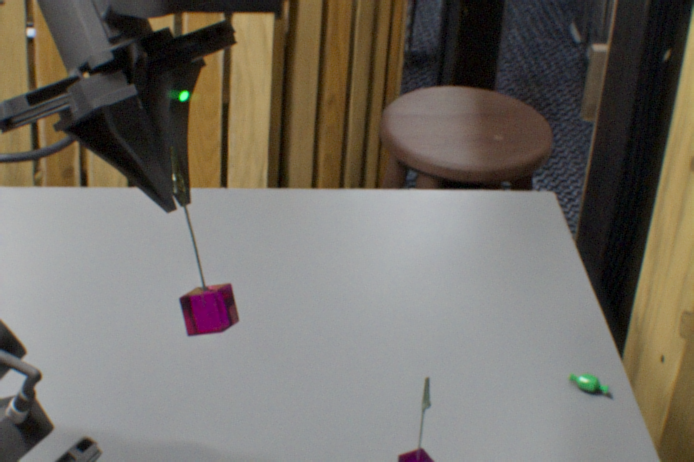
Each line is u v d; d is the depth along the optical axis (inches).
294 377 50.99
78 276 55.49
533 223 61.07
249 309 54.37
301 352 52.28
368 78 87.12
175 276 55.94
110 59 30.94
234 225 59.40
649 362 67.78
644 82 68.87
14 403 29.76
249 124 77.71
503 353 52.99
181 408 49.09
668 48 67.95
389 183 85.82
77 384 49.79
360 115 86.73
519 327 54.47
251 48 75.20
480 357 52.70
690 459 67.62
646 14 66.91
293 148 81.94
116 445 47.19
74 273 55.65
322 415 49.28
